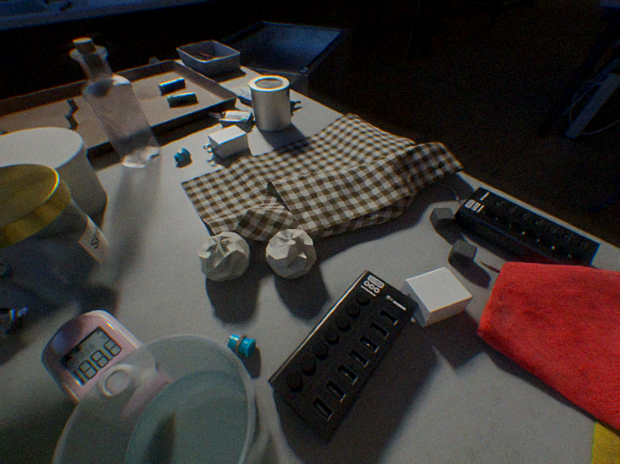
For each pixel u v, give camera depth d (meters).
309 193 0.315
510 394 0.203
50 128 0.307
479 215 0.290
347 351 0.198
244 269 0.258
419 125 2.015
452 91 2.418
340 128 0.430
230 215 0.313
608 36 1.468
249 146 0.420
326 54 1.165
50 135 0.297
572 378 0.203
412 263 0.280
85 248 0.222
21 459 0.177
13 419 0.191
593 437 0.186
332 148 0.414
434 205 0.337
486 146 1.835
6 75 1.680
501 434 0.187
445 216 0.299
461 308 0.236
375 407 0.197
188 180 0.361
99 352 0.184
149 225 0.311
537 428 0.190
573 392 0.198
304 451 0.180
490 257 0.285
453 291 0.232
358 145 0.395
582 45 3.343
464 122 2.050
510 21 4.109
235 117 0.454
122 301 0.250
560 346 0.216
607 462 0.177
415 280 0.238
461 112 2.156
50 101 0.501
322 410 0.177
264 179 0.359
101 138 0.424
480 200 0.304
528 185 1.568
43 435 0.185
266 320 0.239
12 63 1.108
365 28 3.384
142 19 1.954
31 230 0.181
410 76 2.641
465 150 1.801
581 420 0.193
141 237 0.299
